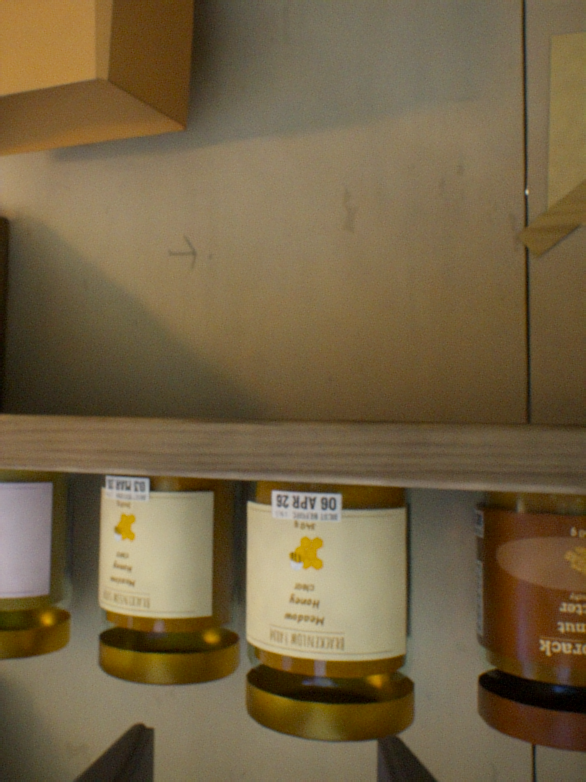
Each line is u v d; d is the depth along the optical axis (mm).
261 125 551
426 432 311
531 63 492
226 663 462
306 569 381
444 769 480
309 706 376
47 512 506
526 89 492
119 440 357
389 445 316
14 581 493
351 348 518
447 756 480
